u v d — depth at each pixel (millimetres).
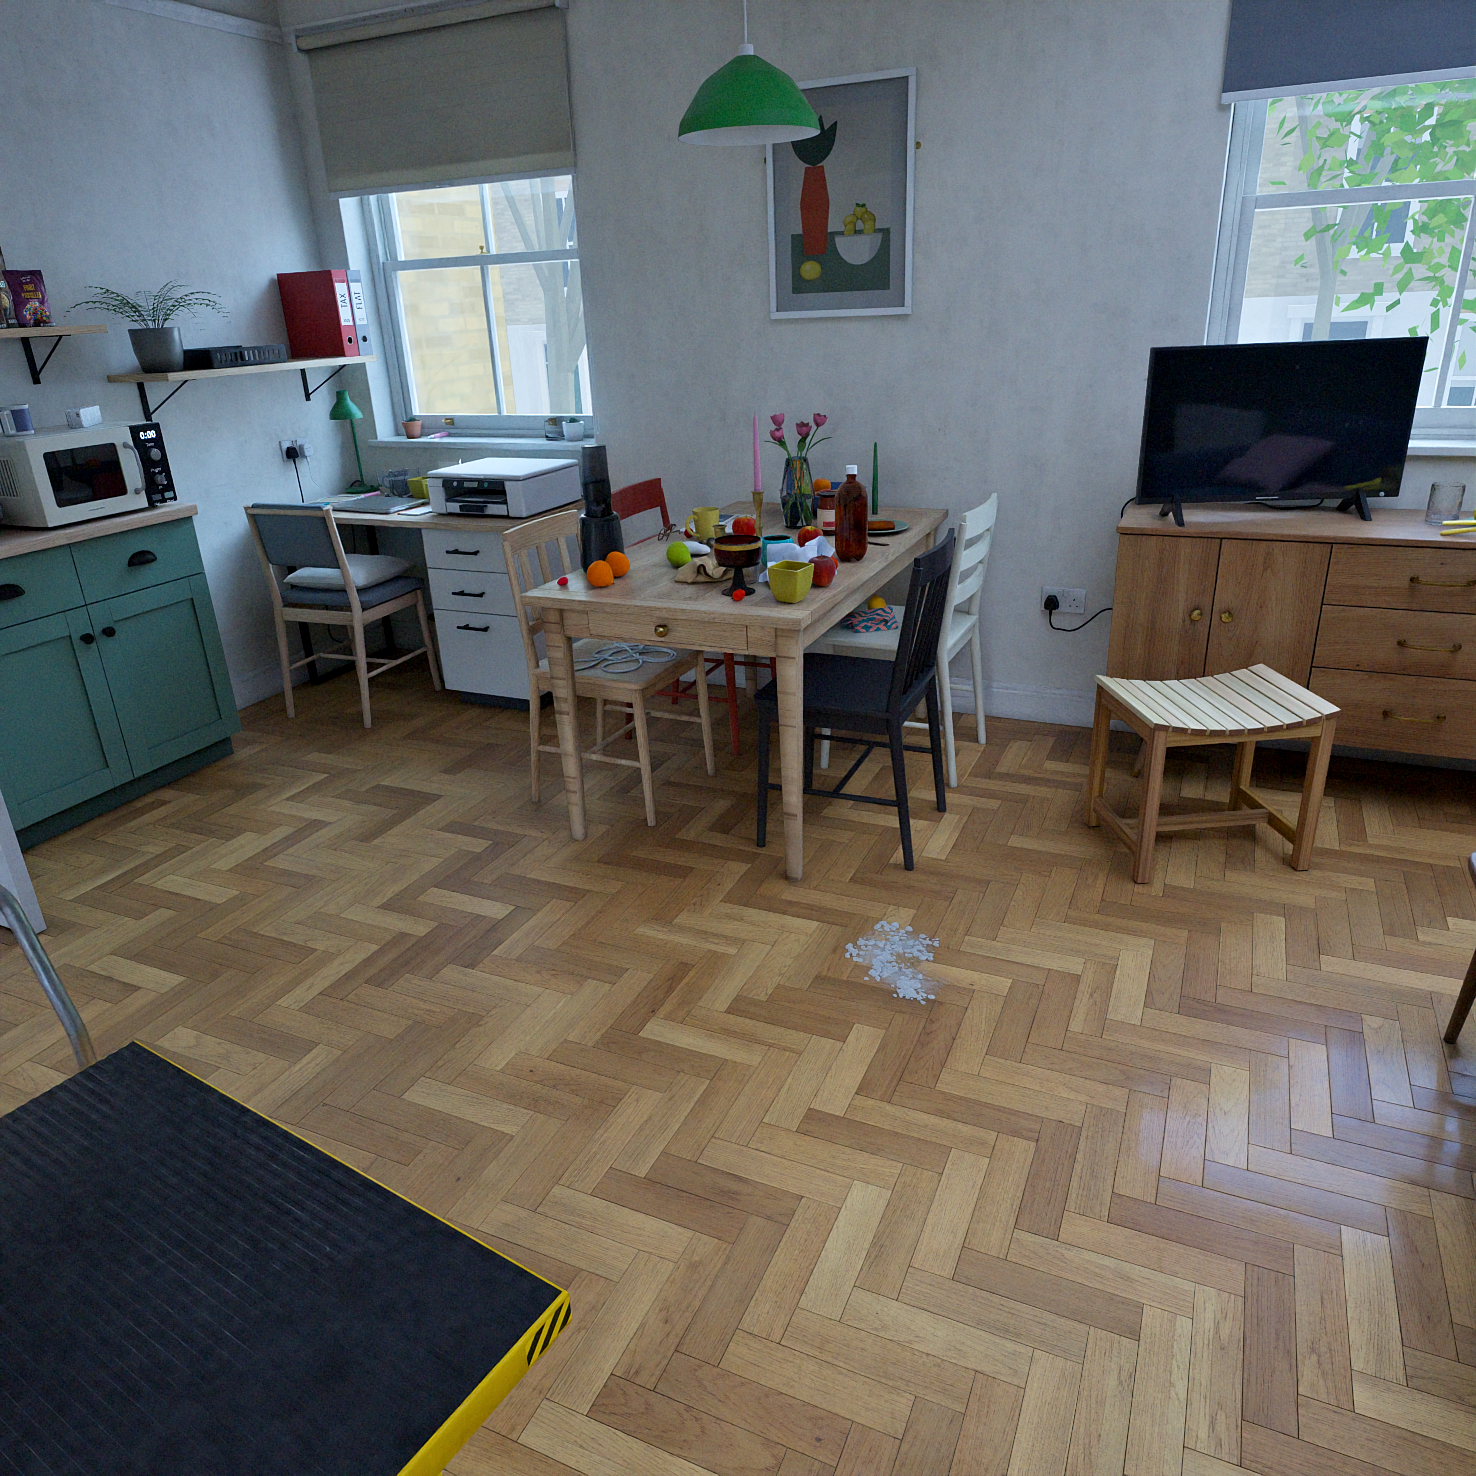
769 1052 2227
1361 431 2986
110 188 3596
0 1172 1128
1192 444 3028
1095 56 3069
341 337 4212
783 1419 1499
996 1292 1674
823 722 2842
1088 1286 1678
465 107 3906
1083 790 3310
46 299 3244
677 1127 2037
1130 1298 1654
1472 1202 1795
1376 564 2846
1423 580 2814
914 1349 1590
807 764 3346
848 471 2947
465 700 4284
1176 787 3303
